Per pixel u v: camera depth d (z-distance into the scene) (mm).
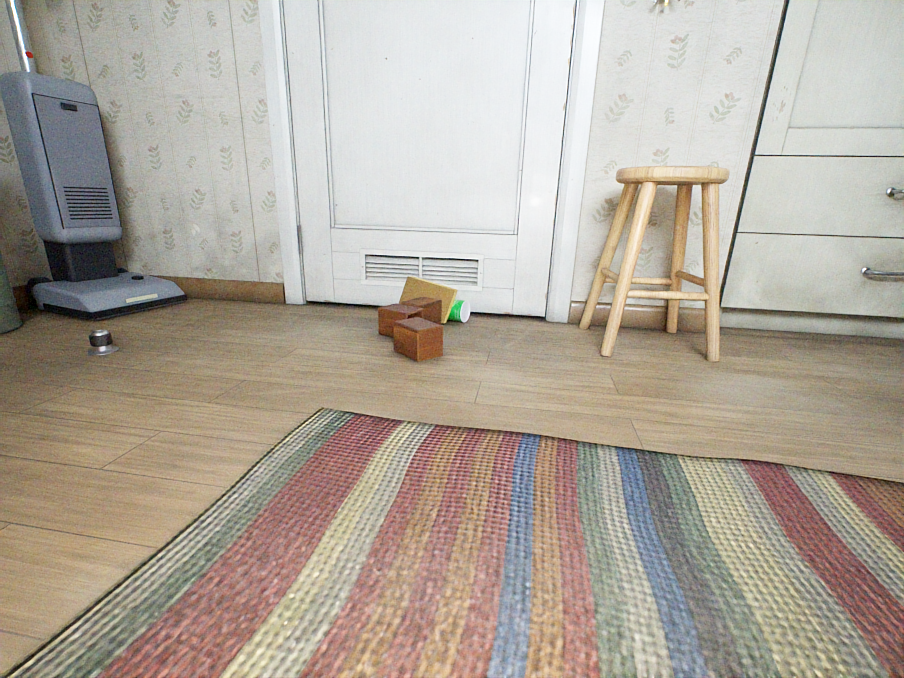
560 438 692
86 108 1321
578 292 1383
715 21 1118
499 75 1251
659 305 1353
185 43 1362
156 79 1411
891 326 1323
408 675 343
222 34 1335
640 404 840
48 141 1250
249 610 394
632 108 1207
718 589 429
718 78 1153
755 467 623
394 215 1425
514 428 738
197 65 1376
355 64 1308
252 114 1392
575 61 1190
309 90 1341
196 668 344
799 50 1123
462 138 1319
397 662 353
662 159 1232
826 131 1164
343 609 398
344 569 441
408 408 799
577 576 440
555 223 1334
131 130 1478
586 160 1266
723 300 1336
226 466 613
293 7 1279
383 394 853
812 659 365
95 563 447
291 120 1379
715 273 1045
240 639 368
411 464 615
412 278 1411
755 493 570
